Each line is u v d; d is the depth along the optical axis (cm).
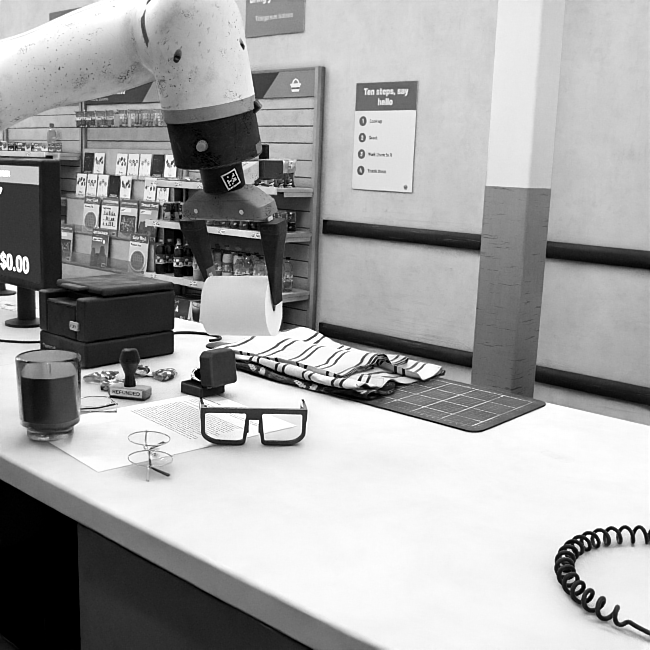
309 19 486.0
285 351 149.5
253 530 80.8
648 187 368.9
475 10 414.7
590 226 388.9
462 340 442.7
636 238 375.2
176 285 579.4
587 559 77.3
